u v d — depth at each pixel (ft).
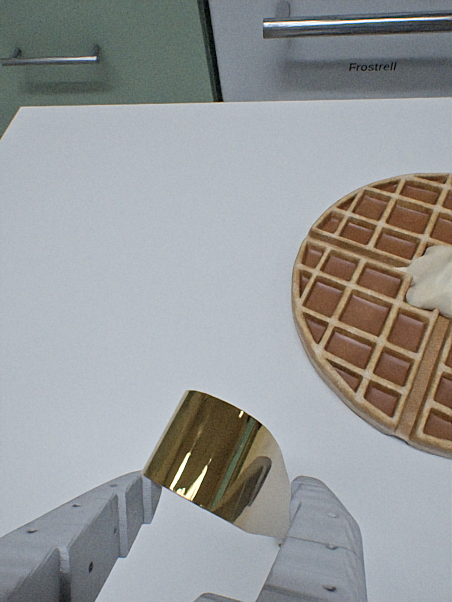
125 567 0.616
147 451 0.700
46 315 0.869
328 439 0.679
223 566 0.603
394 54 1.853
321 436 0.683
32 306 0.885
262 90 2.090
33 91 2.256
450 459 0.644
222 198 0.991
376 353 0.688
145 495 0.321
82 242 0.966
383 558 0.587
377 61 1.889
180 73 2.043
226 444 0.251
